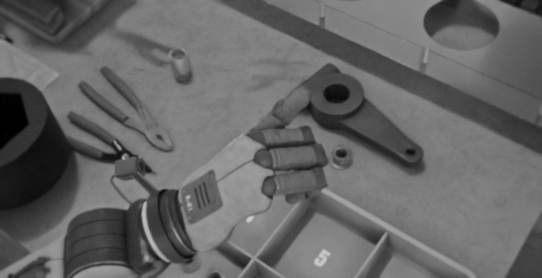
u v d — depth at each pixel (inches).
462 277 30.49
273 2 41.68
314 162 20.98
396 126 36.46
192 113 39.33
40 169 34.10
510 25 39.02
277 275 31.07
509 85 36.38
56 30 42.93
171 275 33.10
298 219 34.24
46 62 42.73
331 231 33.90
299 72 40.63
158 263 21.84
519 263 70.22
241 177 20.35
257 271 32.56
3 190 33.53
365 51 41.26
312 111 37.92
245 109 39.21
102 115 39.75
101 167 37.48
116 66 42.06
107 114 39.77
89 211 22.80
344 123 36.83
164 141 37.78
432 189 35.06
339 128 37.73
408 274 32.21
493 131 36.97
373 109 37.26
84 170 37.45
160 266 21.85
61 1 45.07
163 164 37.29
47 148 34.07
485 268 32.22
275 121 21.37
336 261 32.89
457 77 36.97
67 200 36.34
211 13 44.31
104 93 40.78
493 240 33.07
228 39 42.75
